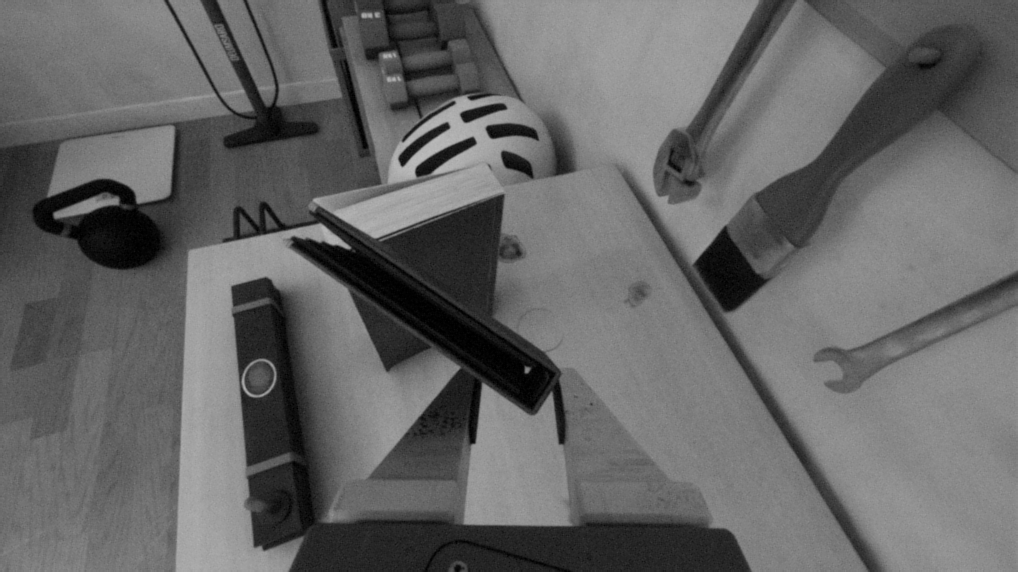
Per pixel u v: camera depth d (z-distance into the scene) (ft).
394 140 2.547
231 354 1.299
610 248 1.573
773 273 1.037
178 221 3.867
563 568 0.293
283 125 4.485
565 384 0.542
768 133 1.165
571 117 2.242
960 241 0.825
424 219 0.858
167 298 3.480
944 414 0.920
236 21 3.950
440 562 0.300
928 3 0.739
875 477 1.103
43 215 3.009
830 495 1.249
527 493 1.148
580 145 2.220
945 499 0.957
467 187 0.908
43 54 3.717
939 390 0.918
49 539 2.627
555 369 0.480
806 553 1.111
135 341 3.285
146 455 2.890
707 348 1.390
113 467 2.843
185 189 4.056
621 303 1.459
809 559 1.104
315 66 4.494
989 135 0.705
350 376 1.284
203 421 1.198
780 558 1.102
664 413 1.276
